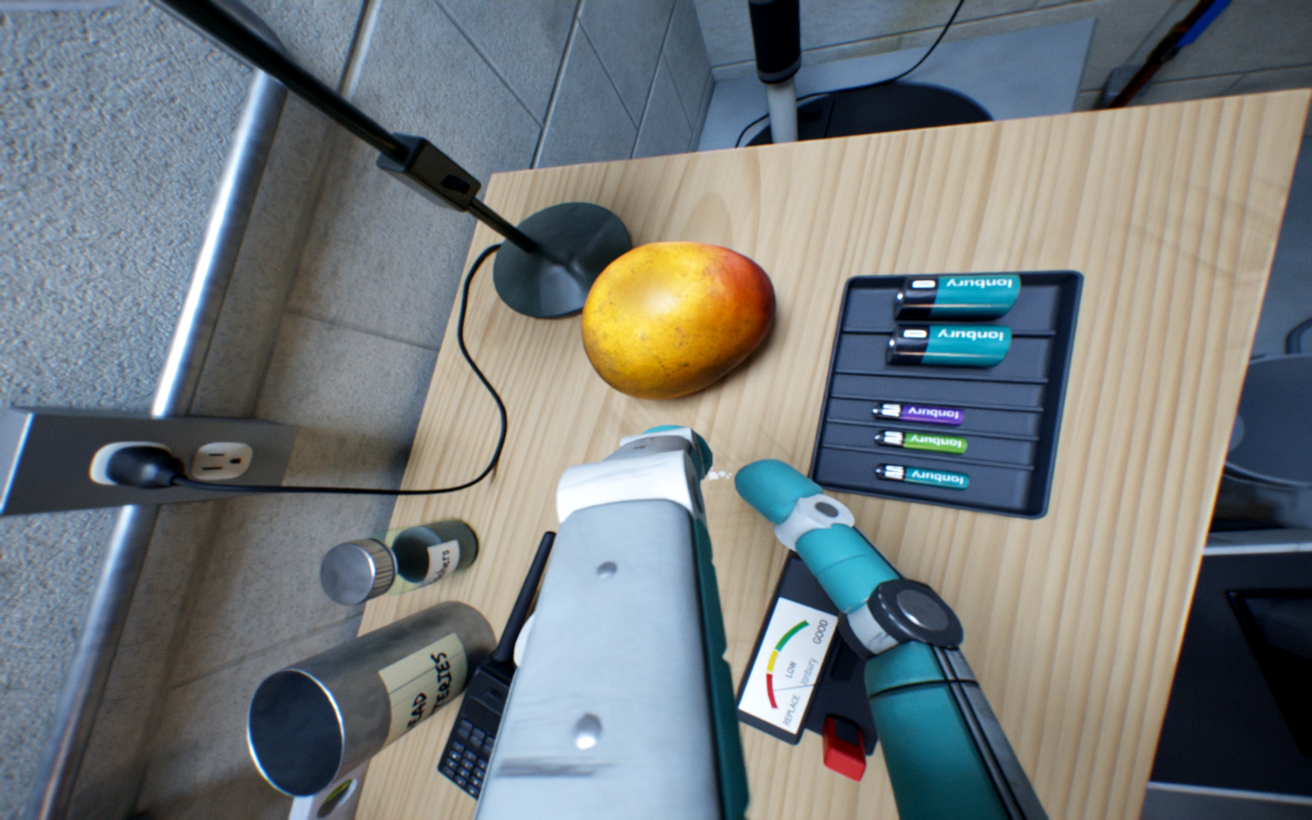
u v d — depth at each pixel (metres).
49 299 0.226
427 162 0.255
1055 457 0.232
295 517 0.364
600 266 0.360
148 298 0.258
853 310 0.296
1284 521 0.802
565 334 0.385
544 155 0.527
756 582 0.300
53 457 0.213
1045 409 0.247
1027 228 0.268
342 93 0.322
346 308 0.361
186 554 0.304
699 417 0.330
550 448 0.376
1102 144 0.260
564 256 0.363
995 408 0.253
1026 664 0.242
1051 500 0.247
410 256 0.401
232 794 0.372
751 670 0.263
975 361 0.246
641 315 0.231
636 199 0.376
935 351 0.248
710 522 0.317
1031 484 0.246
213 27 0.175
